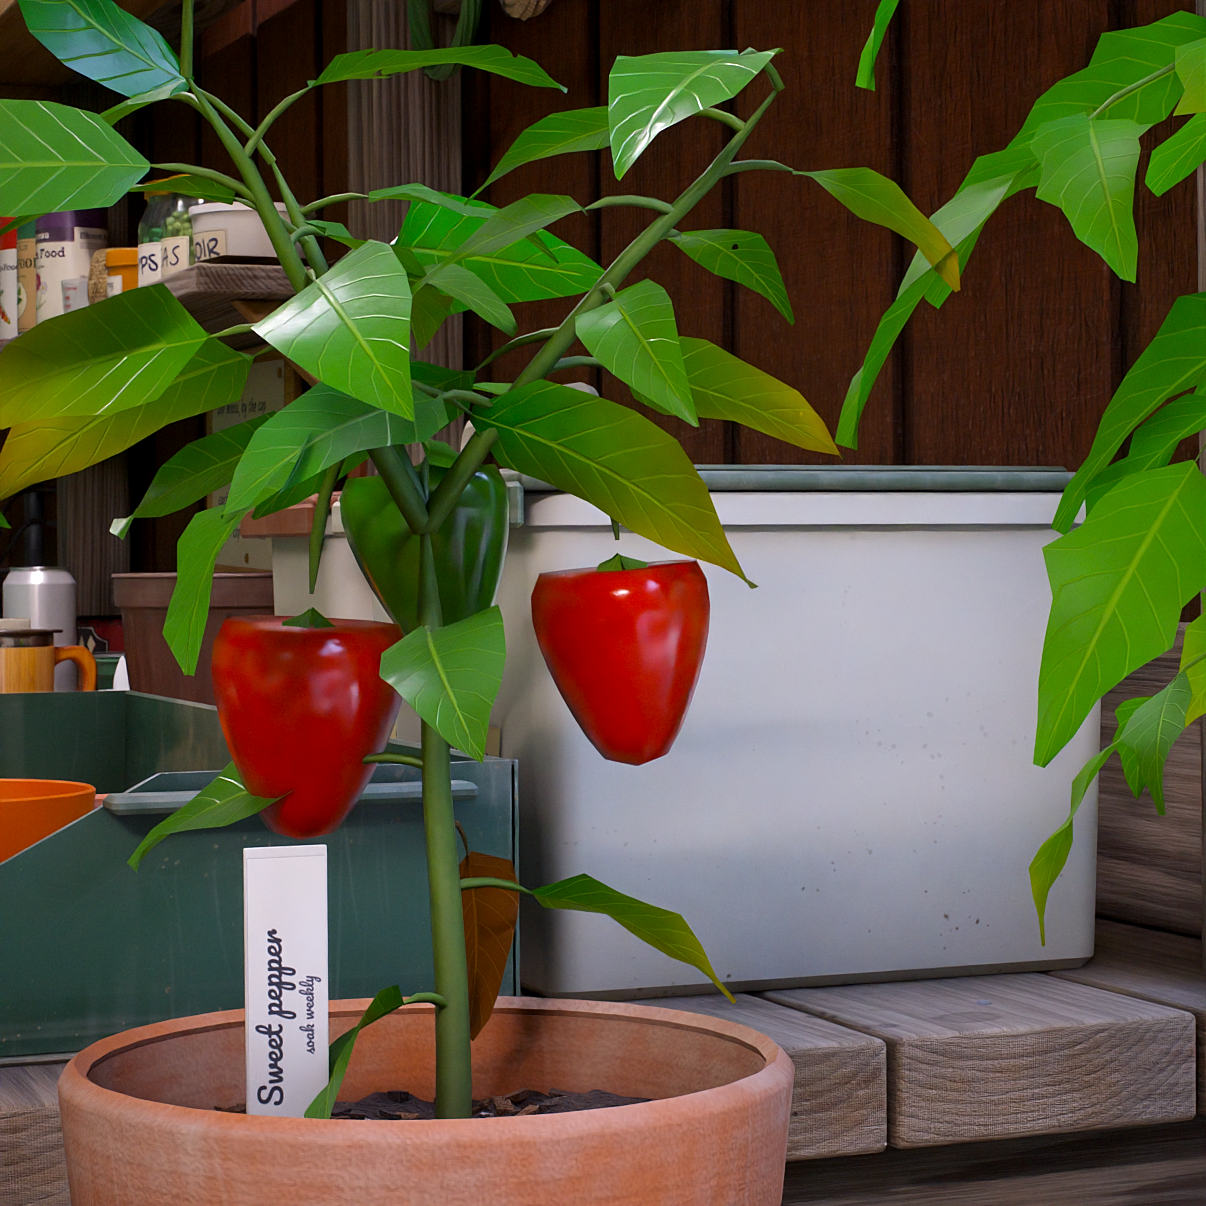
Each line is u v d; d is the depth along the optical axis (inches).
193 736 54.77
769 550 42.12
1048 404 55.32
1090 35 53.75
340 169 99.02
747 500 41.75
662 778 41.62
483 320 85.83
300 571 60.44
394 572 30.45
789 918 42.45
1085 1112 39.52
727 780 42.00
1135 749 33.59
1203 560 27.40
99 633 107.03
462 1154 24.52
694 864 41.86
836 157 63.65
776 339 66.63
